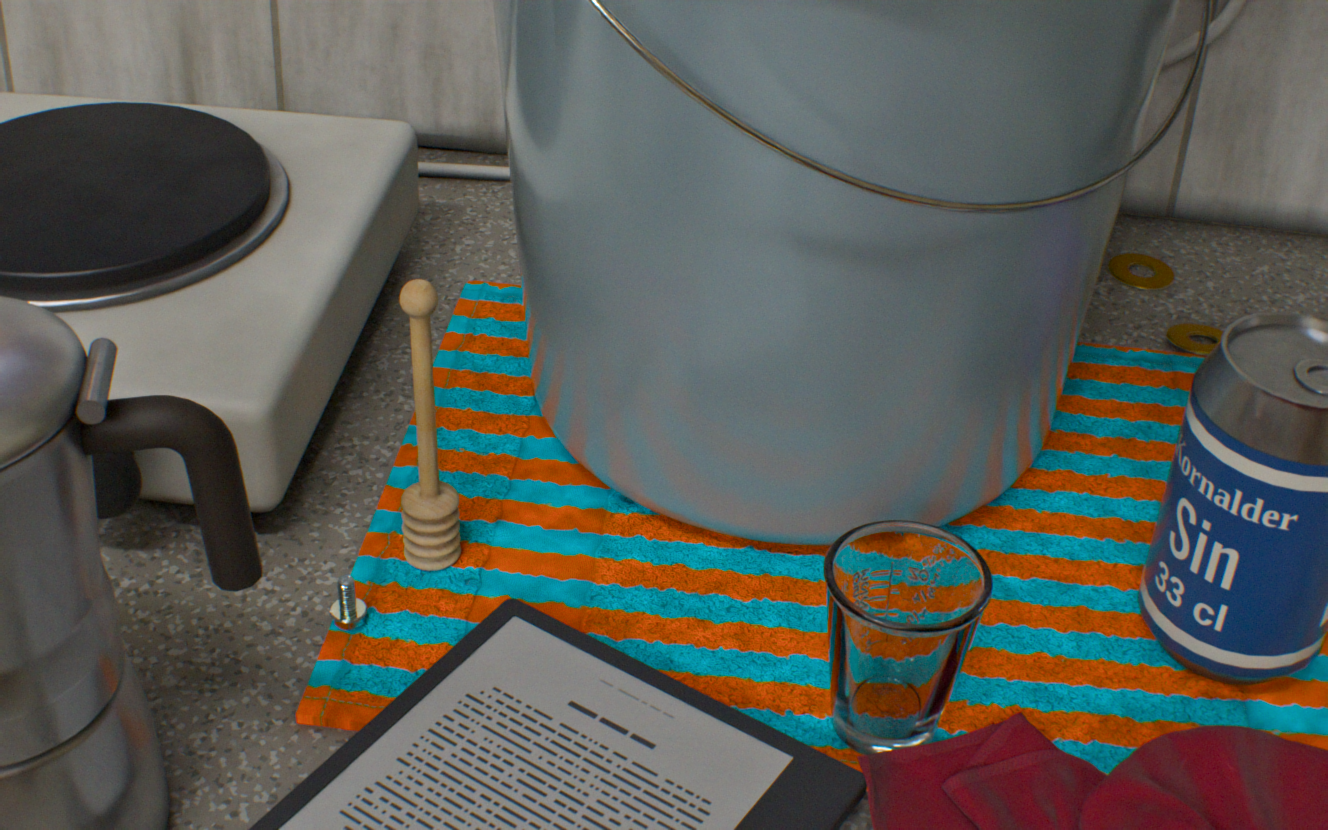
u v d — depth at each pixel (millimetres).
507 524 636
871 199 527
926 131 513
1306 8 786
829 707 564
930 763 539
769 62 501
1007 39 498
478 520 637
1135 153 572
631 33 484
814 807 512
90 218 668
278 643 585
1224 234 849
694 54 509
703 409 590
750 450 594
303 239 684
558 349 627
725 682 572
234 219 671
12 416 406
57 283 636
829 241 537
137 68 879
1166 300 793
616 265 574
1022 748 539
